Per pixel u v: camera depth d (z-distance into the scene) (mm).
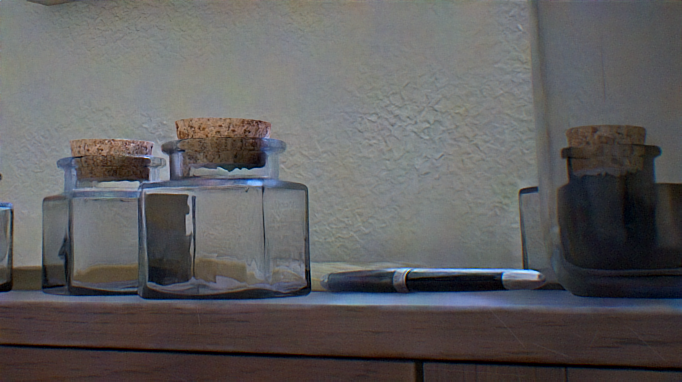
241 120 594
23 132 1179
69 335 577
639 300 502
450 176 932
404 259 943
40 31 1185
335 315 502
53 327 583
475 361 486
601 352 442
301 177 1003
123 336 560
